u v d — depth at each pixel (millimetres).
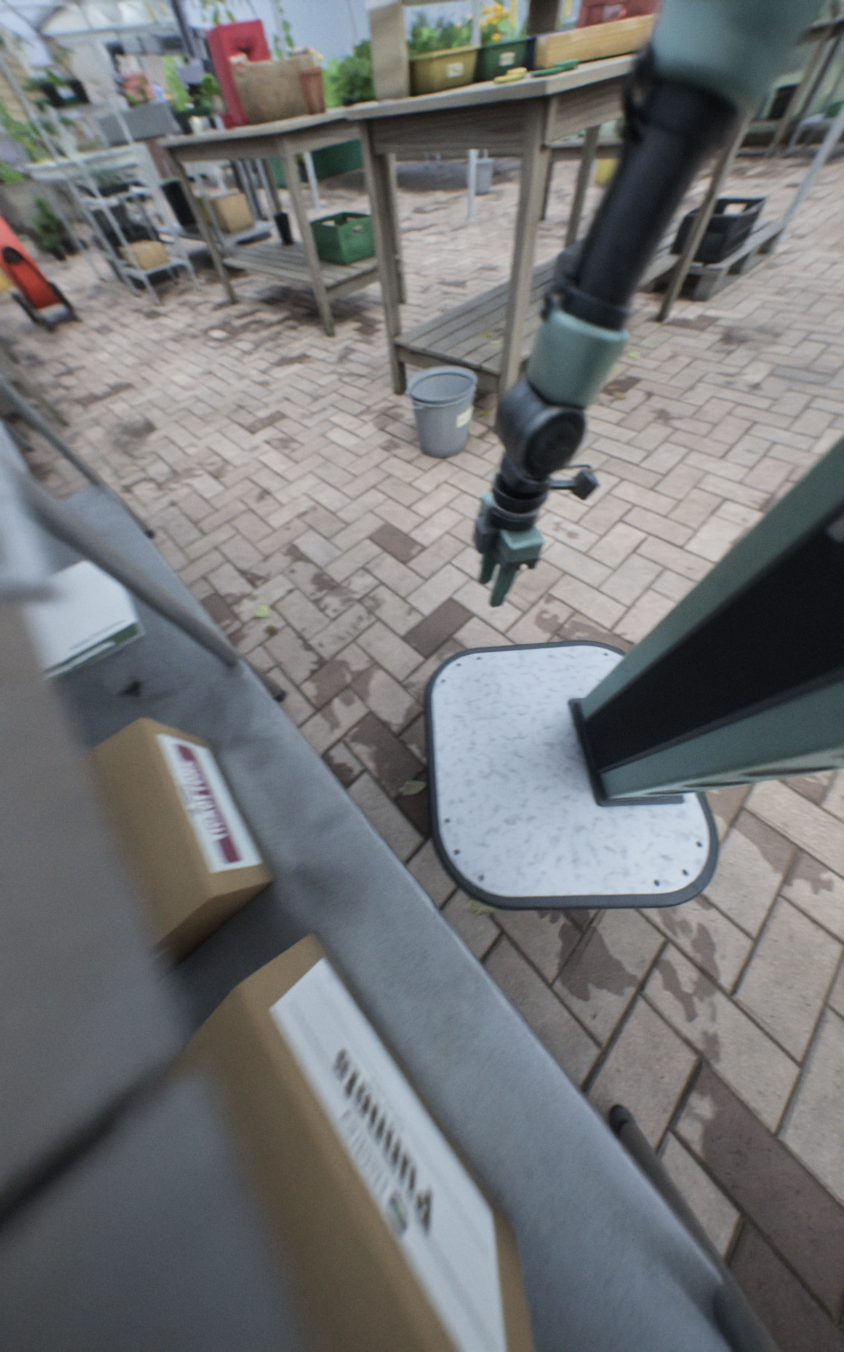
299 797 584
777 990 575
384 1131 316
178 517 1435
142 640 798
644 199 202
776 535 228
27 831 97
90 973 84
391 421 1663
